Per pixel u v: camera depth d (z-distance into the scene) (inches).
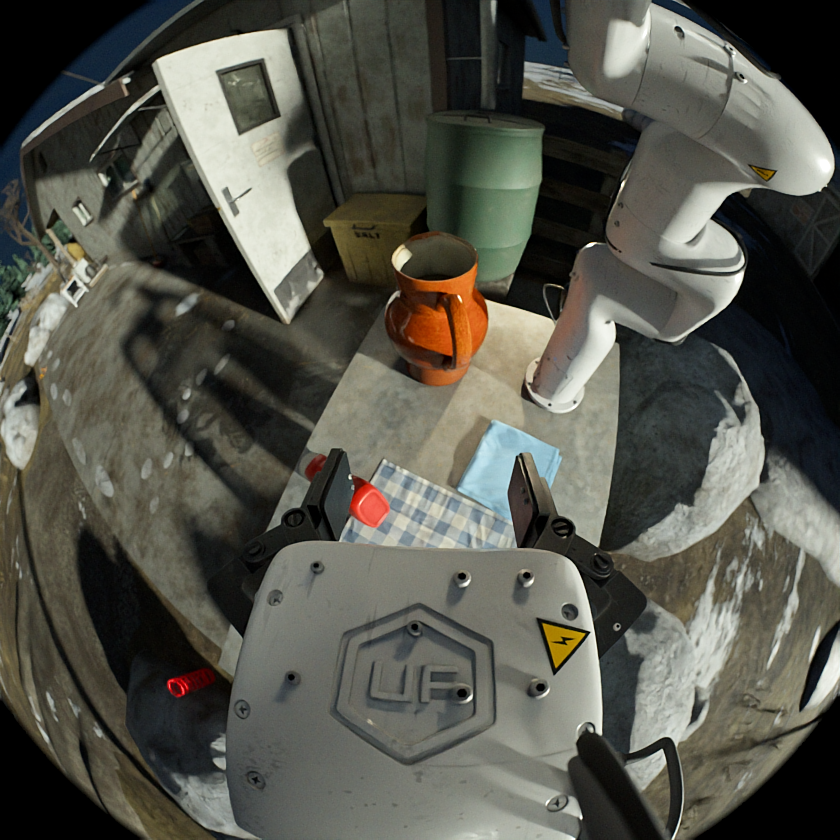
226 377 72.91
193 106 20.89
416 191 65.11
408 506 18.72
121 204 81.31
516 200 40.13
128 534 55.05
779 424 47.57
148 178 66.55
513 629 2.39
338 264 88.44
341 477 5.44
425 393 22.01
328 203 72.35
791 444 44.30
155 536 55.01
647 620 34.02
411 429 20.92
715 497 32.63
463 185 38.43
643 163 4.87
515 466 5.53
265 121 37.13
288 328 77.91
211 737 23.83
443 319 15.93
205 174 33.64
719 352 37.43
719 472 30.86
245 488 59.54
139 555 52.66
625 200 6.71
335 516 5.05
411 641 2.37
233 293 89.03
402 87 37.67
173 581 50.30
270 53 23.26
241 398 69.46
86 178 54.73
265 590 2.77
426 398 21.83
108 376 82.24
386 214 60.96
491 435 20.05
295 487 19.71
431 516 18.36
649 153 4.37
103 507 58.49
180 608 47.52
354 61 31.56
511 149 31.62
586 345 14.44
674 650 27.47
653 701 21.03
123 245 120.06
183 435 66.49
